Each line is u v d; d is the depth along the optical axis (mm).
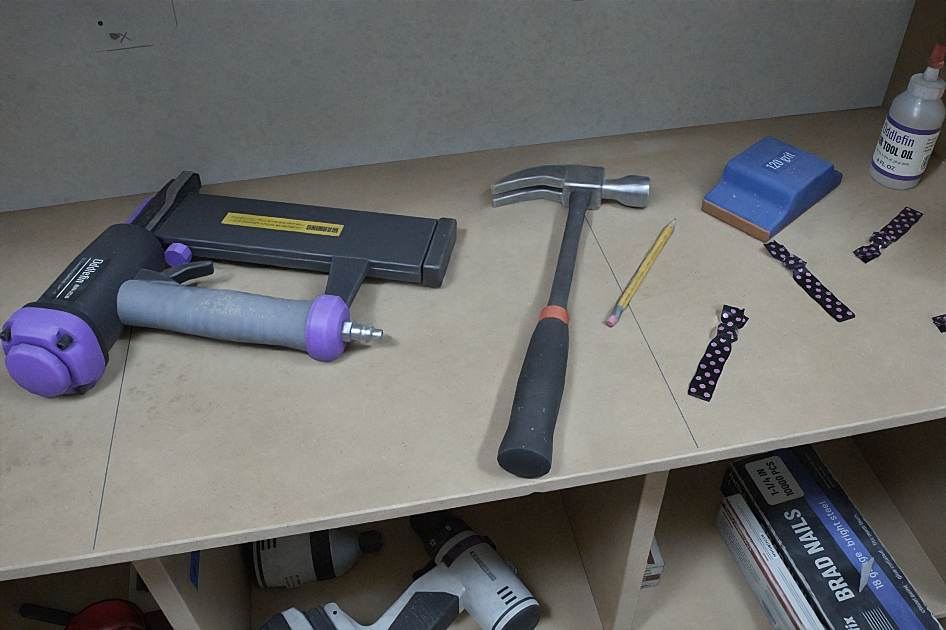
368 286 636
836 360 565
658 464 508
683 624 812
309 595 846
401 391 553
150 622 796
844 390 544
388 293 629
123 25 639
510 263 653
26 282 650
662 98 783
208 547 478
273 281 643
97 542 469
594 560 809
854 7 752
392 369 569
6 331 523
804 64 786
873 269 638
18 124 676
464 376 562
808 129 800
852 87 815
